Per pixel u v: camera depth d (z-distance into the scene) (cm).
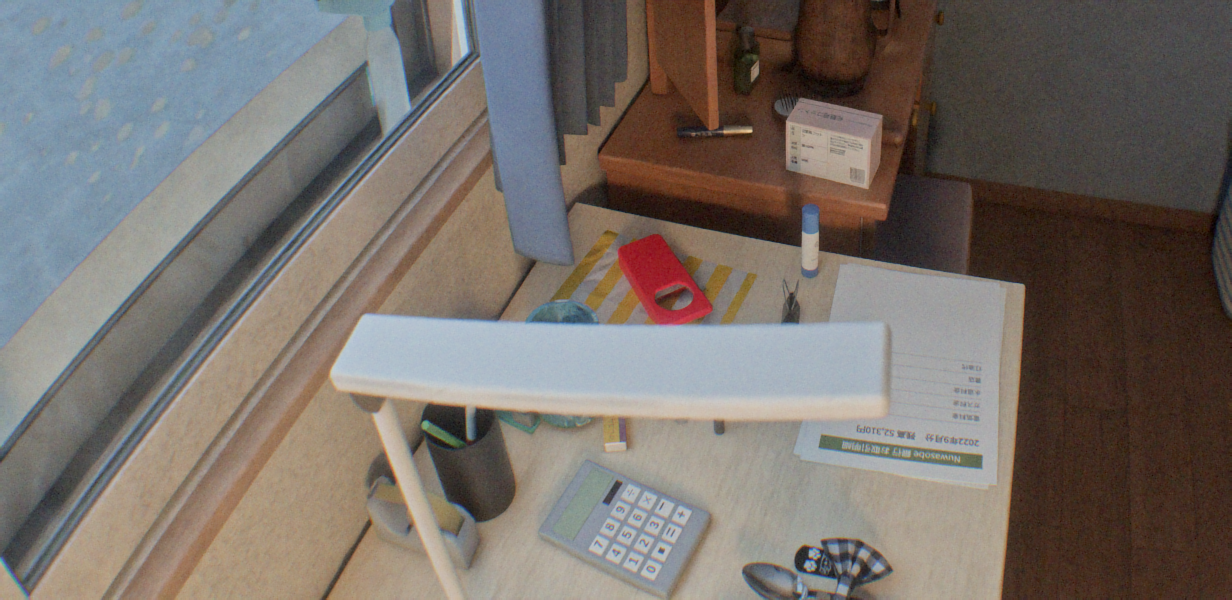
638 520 81.6
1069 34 227.0
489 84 82.0
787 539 82.2
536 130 82.1
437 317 93.0
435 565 55.3
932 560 80.2
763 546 81.4
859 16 140.6
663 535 80.4
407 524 76.9
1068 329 210.7
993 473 88.6
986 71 236.9
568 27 102.1
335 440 74.6
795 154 127.7
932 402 96.9
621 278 112.4
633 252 113.1
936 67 239.9
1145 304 217.1
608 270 113.6
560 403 42.9
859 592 77.3
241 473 58.5
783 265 115.8
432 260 91.5
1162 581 151.4
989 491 86.9
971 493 86.8
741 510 84.9
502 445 81.2
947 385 99.0
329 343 71.7
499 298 107.3
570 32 102.4
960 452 91.0
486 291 103.9
